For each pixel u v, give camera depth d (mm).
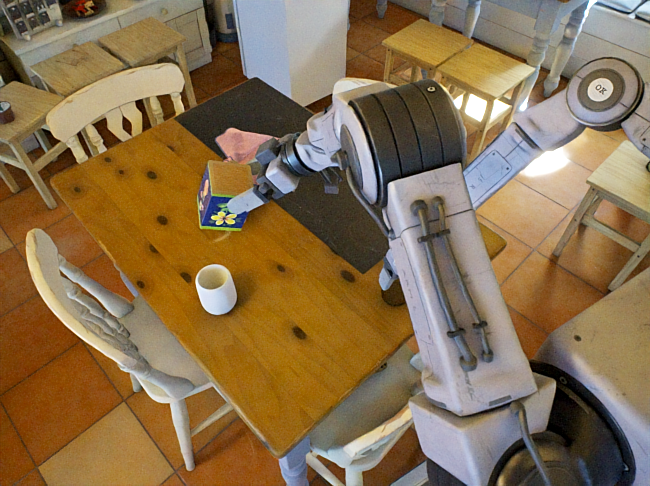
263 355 1026
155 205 1307
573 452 373
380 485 1556
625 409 364
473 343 365
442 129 370
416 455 1613
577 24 2520
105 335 1149
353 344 1040
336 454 1100
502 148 750
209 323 1076
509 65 2286
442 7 2609
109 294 1367
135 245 1220
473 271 371
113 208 1302
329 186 823
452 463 374
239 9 2614
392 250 425
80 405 1733
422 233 365
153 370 1116
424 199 374
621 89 630
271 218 1272
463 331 357
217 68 3120
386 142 367
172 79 1605
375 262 1176
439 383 379
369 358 1019
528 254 2139
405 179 373
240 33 2750
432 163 377
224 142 1465
